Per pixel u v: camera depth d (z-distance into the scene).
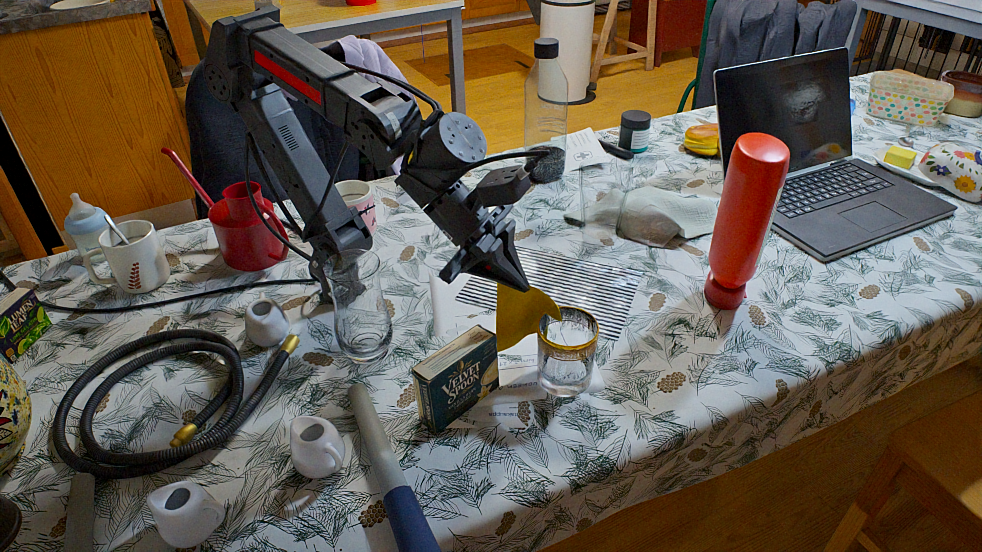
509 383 0.796
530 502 0.660
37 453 0.714
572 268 0.995
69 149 2.200
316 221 0.841
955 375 1.794
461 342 0.732
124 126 2.251
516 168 0.665
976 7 1.789
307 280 0.976
